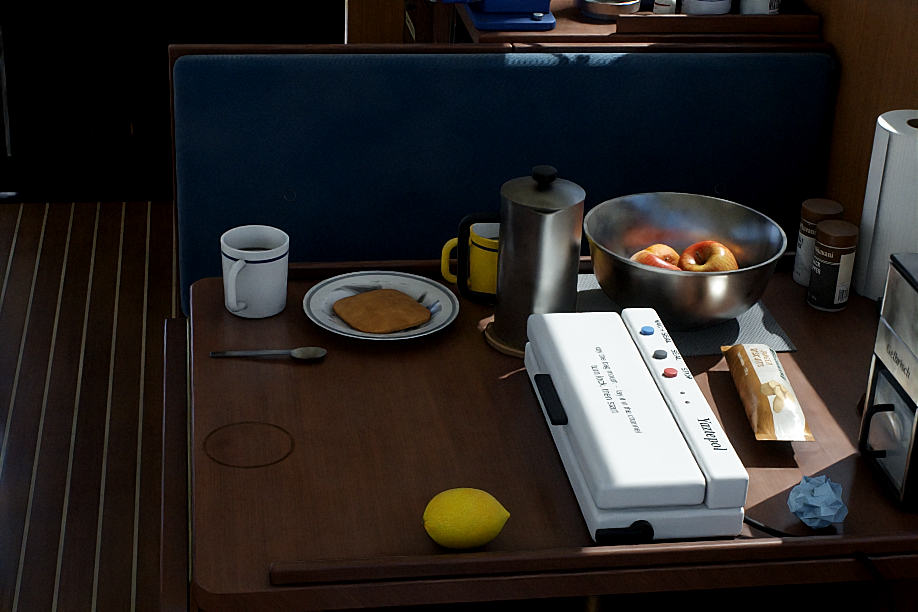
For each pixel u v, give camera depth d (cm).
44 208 414.7
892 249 211.4
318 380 189.8
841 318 210.2
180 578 160.0
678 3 282.0
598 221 209.8
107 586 275.6
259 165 253.8
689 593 253.9
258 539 160.9
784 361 199.0
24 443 314.7
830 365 198.6
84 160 417.9
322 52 252.5
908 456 167.3
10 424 320.7
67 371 340.5
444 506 158.3
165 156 420.6
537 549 158.0
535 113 256.7
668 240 216.1
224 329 200.2
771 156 265.9
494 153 258.6
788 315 210.3
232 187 254.7
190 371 191.1
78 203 418.4
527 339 196.4
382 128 254.1
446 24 302.5
